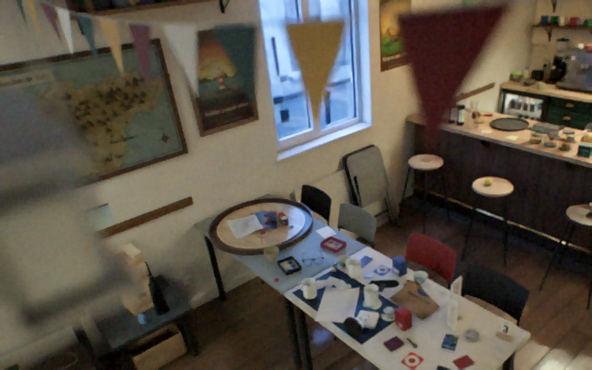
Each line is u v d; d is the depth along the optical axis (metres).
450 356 2.273
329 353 3.358
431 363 2.244
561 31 5.523
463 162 4.604
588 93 5.137
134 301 3.112
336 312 2.603
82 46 2.699
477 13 0.515
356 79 4.325
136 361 3.203
